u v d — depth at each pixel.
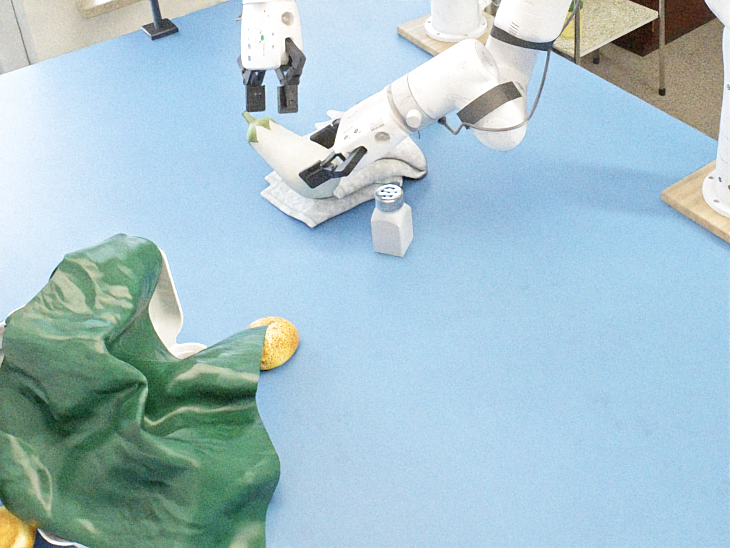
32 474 0.963
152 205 1.469
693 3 3.485
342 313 1.243
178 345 1.154
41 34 2.380
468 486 1.009
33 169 1.572
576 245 1.335
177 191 1.497
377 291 1.275
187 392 1.028
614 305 1.229
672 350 1.158
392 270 1.310
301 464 1.044
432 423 1.082
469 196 1.446
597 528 0.959
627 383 1.117
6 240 1.413
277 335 1.169
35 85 1.820
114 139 1.639
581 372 1.135
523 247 1.337
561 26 1.194
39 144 1.638
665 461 1.022
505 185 1.465
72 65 1.883
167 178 1.529
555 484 1.005
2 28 2.424
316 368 1.163
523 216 1.397
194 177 1.528
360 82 1.764
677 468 1.014
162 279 1.135
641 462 1.023
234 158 1.569
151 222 1.432
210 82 1.794
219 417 1.043
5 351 0.979
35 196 1.506
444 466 1.032
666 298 1.235
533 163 1.511
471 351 1.174
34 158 1.601
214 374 1.036
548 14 1.165
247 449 1.001
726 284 1.252
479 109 1.221
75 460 0.964
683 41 3.577
